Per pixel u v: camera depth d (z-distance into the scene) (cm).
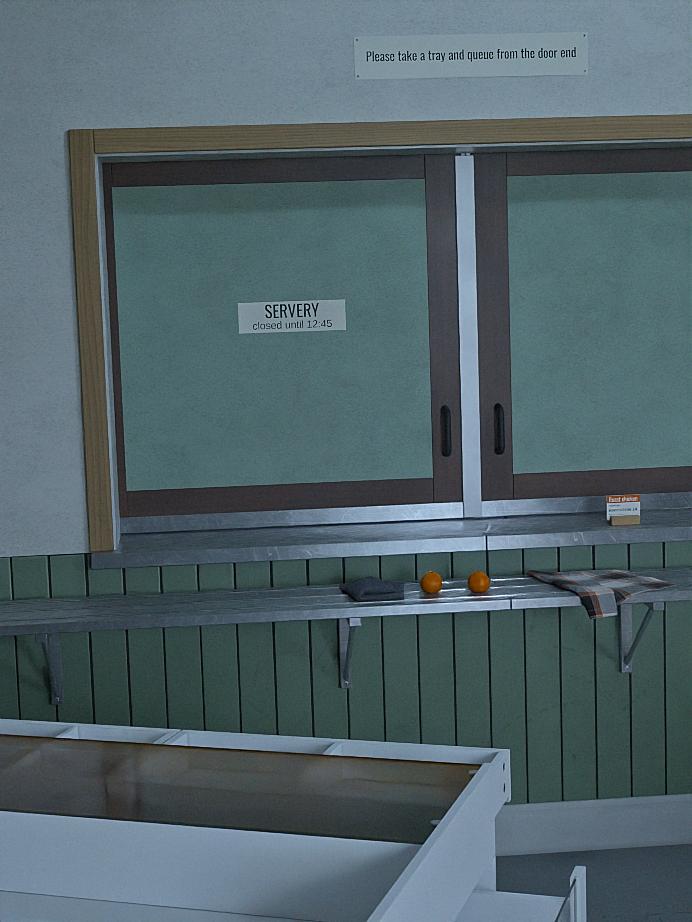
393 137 419.3
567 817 444.0
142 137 413.4
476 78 421.2
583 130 423.6
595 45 423.1
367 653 435.1
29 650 426.6
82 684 429.0
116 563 420.8
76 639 427.5
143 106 414.2
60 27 410.1
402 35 418.2
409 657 436.4
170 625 391.1
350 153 432.1
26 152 412.8
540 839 444.0
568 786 444.6
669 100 426.5
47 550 424.8
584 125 423.5
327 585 423.7
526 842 443.7
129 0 410.9
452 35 419.0
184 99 415.0
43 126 412.5
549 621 438.8
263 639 432.1
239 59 415.1
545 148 437.2
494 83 421.8
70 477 423.2
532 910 238.2
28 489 422.5
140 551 422.7
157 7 411.8
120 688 430.1
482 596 401.8
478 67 420.6
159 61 413.3
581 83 423.9
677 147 449.8
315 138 417.5
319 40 416.4
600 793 445.6
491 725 440.8
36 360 419.0
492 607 397.9
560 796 444.7
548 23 421.3
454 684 438.5
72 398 420.9
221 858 219.7
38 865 228.7
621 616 438.0
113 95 413.2
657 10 423.5
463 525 448.2
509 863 437.7
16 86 410.8
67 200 415.1
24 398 419.8
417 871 200.2
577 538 431.4
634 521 440.0
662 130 425.5
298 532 445.5
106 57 412.0
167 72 413.8
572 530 433.6
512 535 429.7
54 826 227.2
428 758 265.1
